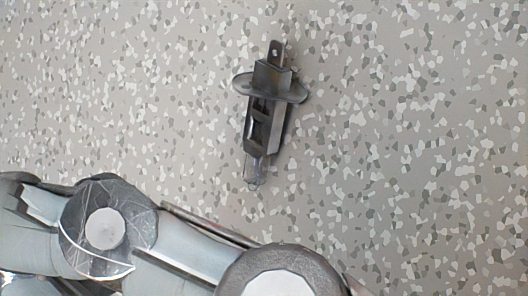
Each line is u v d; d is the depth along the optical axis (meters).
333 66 0.366
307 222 0.370
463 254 0.331
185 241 0.203
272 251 0.194
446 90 0.337
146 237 0.201
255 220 0.385
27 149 0.469
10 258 0.209
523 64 0.321
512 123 0.322
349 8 0.362
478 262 0.328
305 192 0.371
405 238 0.345
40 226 0.206
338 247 0.362
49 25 0.463
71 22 0.453
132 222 0.203
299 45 0.375
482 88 0.329
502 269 0.323
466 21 0.334
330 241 0.364
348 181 0.360
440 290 0.336
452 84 0.336
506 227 0.322
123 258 0.201
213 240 0.204
